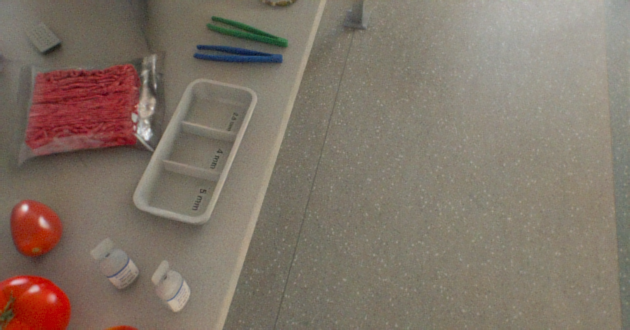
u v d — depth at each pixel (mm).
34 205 620
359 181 1607
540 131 1706
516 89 1792
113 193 674
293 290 1436
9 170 690
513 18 1959
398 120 1723
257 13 837
